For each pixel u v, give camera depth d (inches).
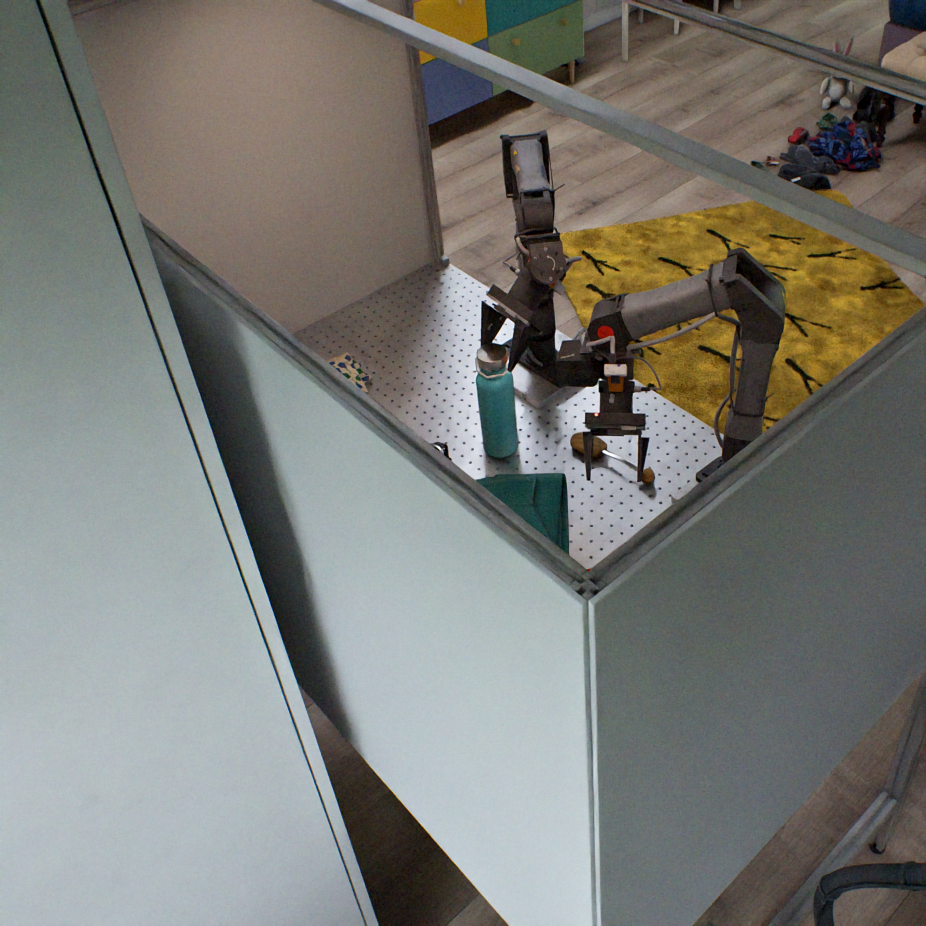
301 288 86.91
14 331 30.94
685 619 33.14
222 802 48.06
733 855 50.51
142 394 35.09
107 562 37.20
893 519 43.75
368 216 88.40
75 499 35.07
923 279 146.12
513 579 30.93
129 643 39.66
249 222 80.47
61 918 43.84
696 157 45.42
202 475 38.51
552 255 66.24
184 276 41.13
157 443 36.43
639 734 34.86
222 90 73.94
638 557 29.49
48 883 42.36
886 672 55.30
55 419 33.20
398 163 88.05
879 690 56.06
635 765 35.91
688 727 37.88
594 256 152.59
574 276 148.89
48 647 37.03
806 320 139.12
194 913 50.38
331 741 95.23
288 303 86.68
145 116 70.90
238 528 41.10
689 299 60.95
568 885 41.07
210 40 71.65
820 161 170.02
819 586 40.97
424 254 94.97
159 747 43.42
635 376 131.92
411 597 38.82
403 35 57.41
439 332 87.98
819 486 36.02
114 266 32.28
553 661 31.59
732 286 59.10
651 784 37.89
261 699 46.73
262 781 49.51
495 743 39.53
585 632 29.18
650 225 158.22
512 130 184.58
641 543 30.12
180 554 39.48
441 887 84.90
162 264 42.60
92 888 44.38
